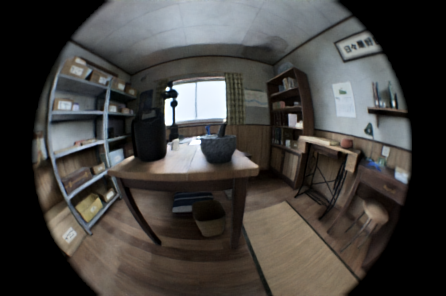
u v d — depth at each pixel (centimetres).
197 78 157.7
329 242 23.2
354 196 30.5
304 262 21.5
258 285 17.8
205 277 27.9
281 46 85.7
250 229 75.5
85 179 30.7
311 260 19.4
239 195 43.1
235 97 168.0
